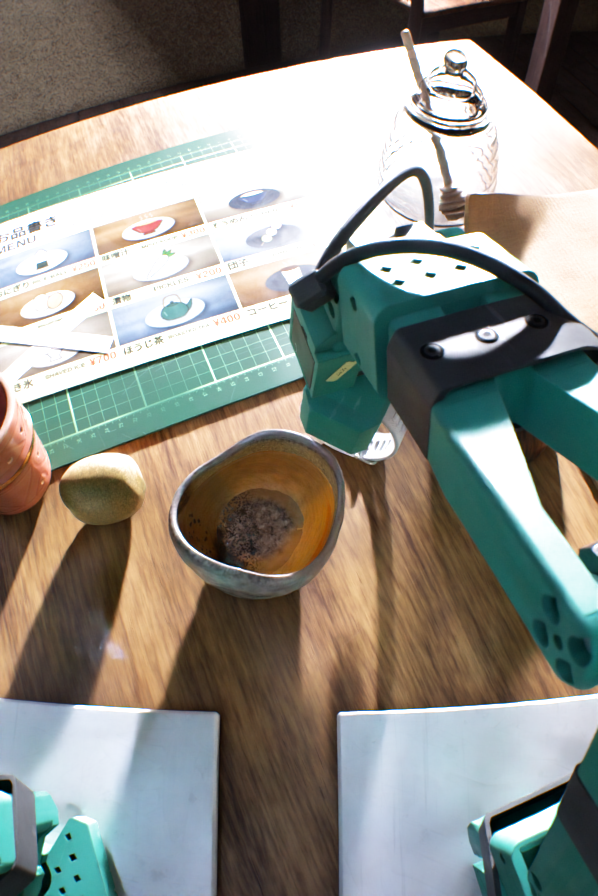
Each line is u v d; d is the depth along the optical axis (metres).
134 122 0.566
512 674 0.315
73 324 0.437
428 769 0.285
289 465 0.344
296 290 0.189
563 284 0.438
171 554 0.357
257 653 0.328
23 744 0.296
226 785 0.296
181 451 0.388
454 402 0.145
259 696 0.317
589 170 0.511
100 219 0.491
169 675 0.324
